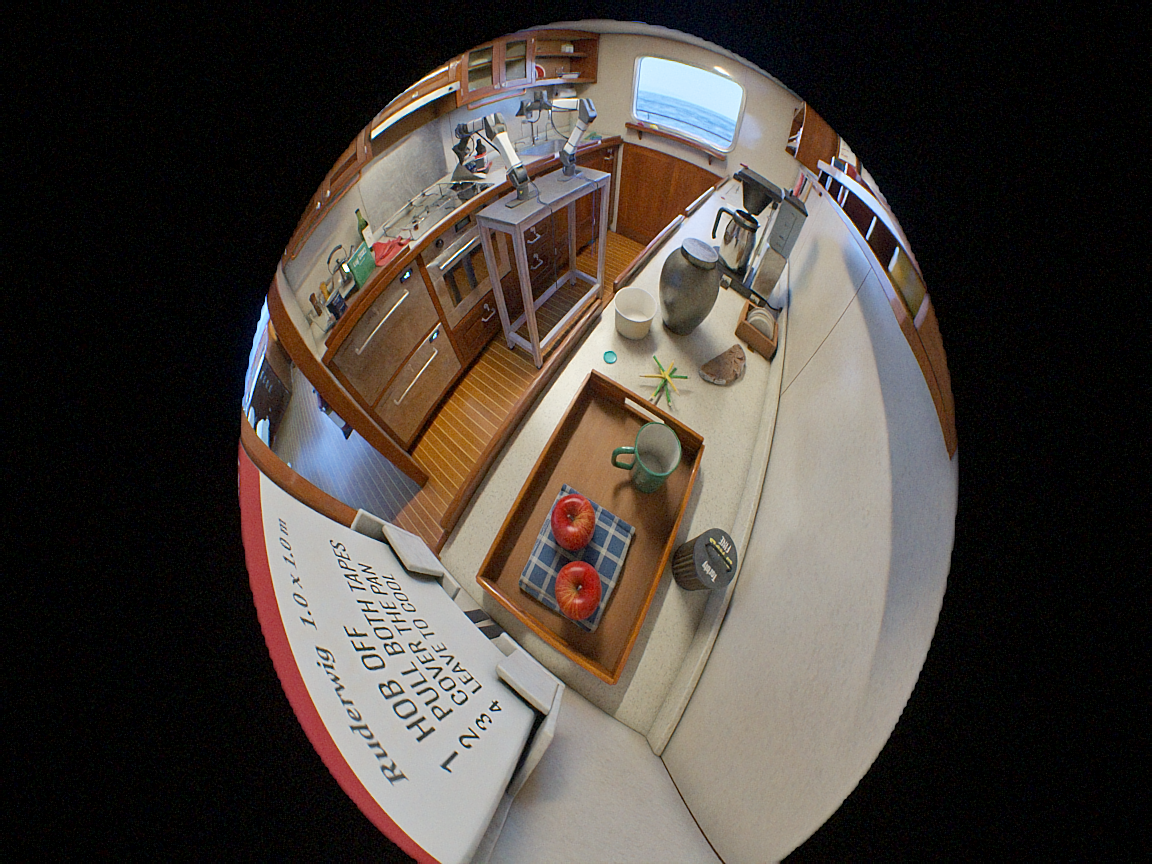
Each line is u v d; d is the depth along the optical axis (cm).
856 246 23.8
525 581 41.4
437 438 149.8
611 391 51.9
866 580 13.7
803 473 32.3
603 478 49.5
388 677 7.5
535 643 40.4
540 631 35.7
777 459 43.2
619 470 50.2
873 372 19.4
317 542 8.6
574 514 39.1
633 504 48.2
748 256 66.1
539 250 163.4
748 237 60.7
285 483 11.1
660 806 17.1
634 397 49.4
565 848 8.3
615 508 47.8
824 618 17.4
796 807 6.8
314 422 150.1
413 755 5.2
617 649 40.1
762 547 36.3
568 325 183.0
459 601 35.8
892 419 14.7
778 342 62.1
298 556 6.2
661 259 75.9
